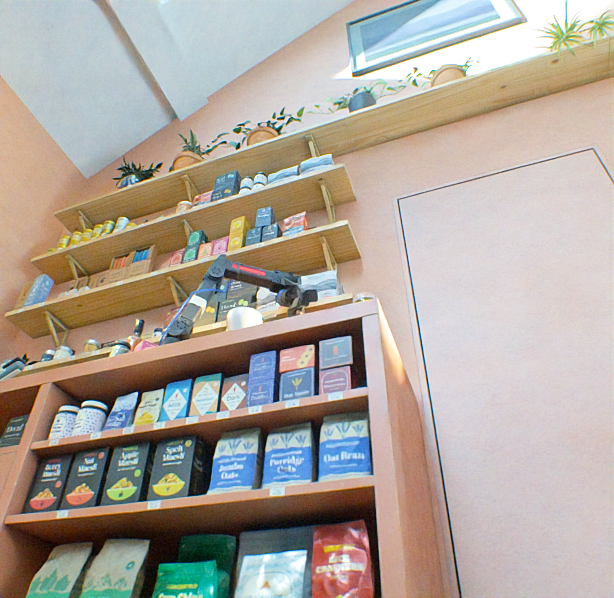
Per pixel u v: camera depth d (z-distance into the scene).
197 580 1.113
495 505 1.475
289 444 1.218
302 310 1.733
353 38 3.594
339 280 2.236
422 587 1.063
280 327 1.378
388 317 2.021
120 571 1.180
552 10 2.955
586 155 2.167
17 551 1.337
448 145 2.529
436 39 3.178
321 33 3.877
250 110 3.505
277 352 1.436
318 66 3.551
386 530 0.969
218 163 2.840
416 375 1.823
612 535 1.325
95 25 3.253
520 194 2.166
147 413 1.448
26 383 1.622
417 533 1.147
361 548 1.048
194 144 3.093
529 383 1.658
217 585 1.104
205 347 1.433
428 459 1.626
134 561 1.197
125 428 1.367
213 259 2.283
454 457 1.602
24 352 2.748
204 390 1.439
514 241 2.027
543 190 2.134
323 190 2.426
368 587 0.985
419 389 1.786
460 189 2.313
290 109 3.314
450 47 3.092
